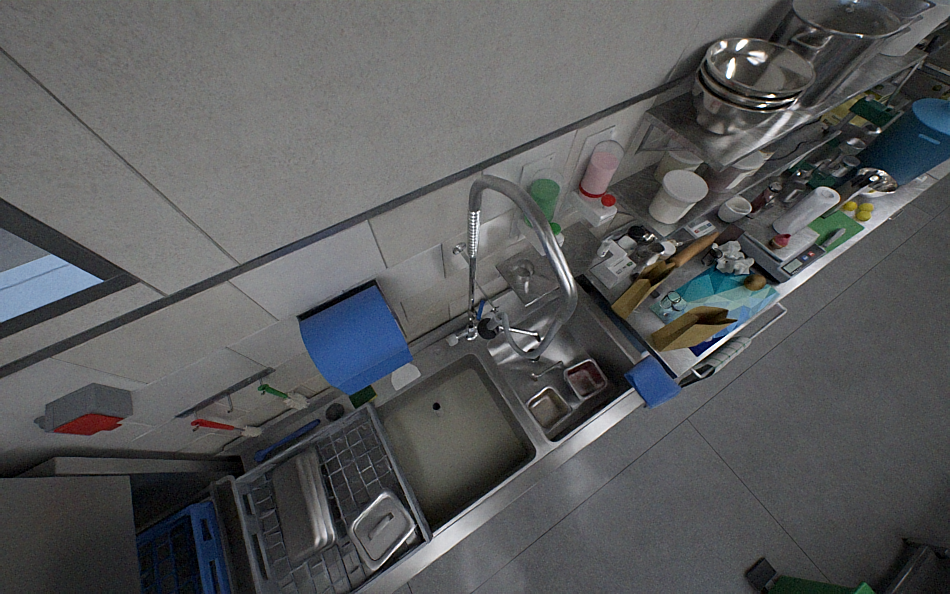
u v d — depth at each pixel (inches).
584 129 34.62
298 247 26.34
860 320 96.42
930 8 36.83
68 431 24.79
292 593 40.93
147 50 13.91
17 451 27.04
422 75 21.00
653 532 72.04
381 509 42.32
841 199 64.66
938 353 91.61
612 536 71.70
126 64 13.89
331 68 18.02
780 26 35.71
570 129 33.35
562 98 29.35
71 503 27.29
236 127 17.76
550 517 73.35
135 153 16.32
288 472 43.20
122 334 23.86
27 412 24.64
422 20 18.59
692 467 78.09
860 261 106.43
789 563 69.49
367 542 40.68
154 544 42.80
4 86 12.66
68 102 13.84
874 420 83.16
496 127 27.80
